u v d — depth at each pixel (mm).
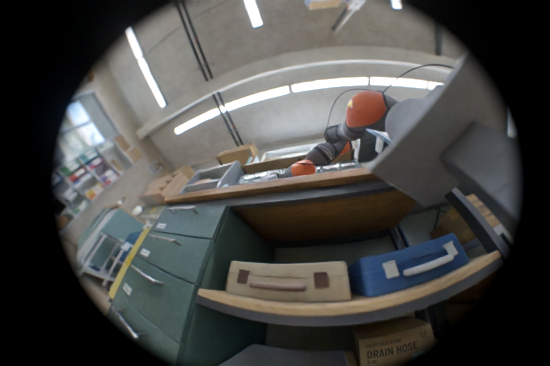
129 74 983
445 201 635
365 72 1305
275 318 156
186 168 2016
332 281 234
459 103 80
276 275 266
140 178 1927
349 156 1266
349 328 337
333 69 1350
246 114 1942
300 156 1303
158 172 2406
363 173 365
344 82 1433
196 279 221
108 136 1196
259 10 695
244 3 586
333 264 267
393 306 122
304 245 744
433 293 105
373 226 635
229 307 178
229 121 2026
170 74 1245
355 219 567
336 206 488
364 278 223
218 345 150
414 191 223
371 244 679
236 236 437
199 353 97
